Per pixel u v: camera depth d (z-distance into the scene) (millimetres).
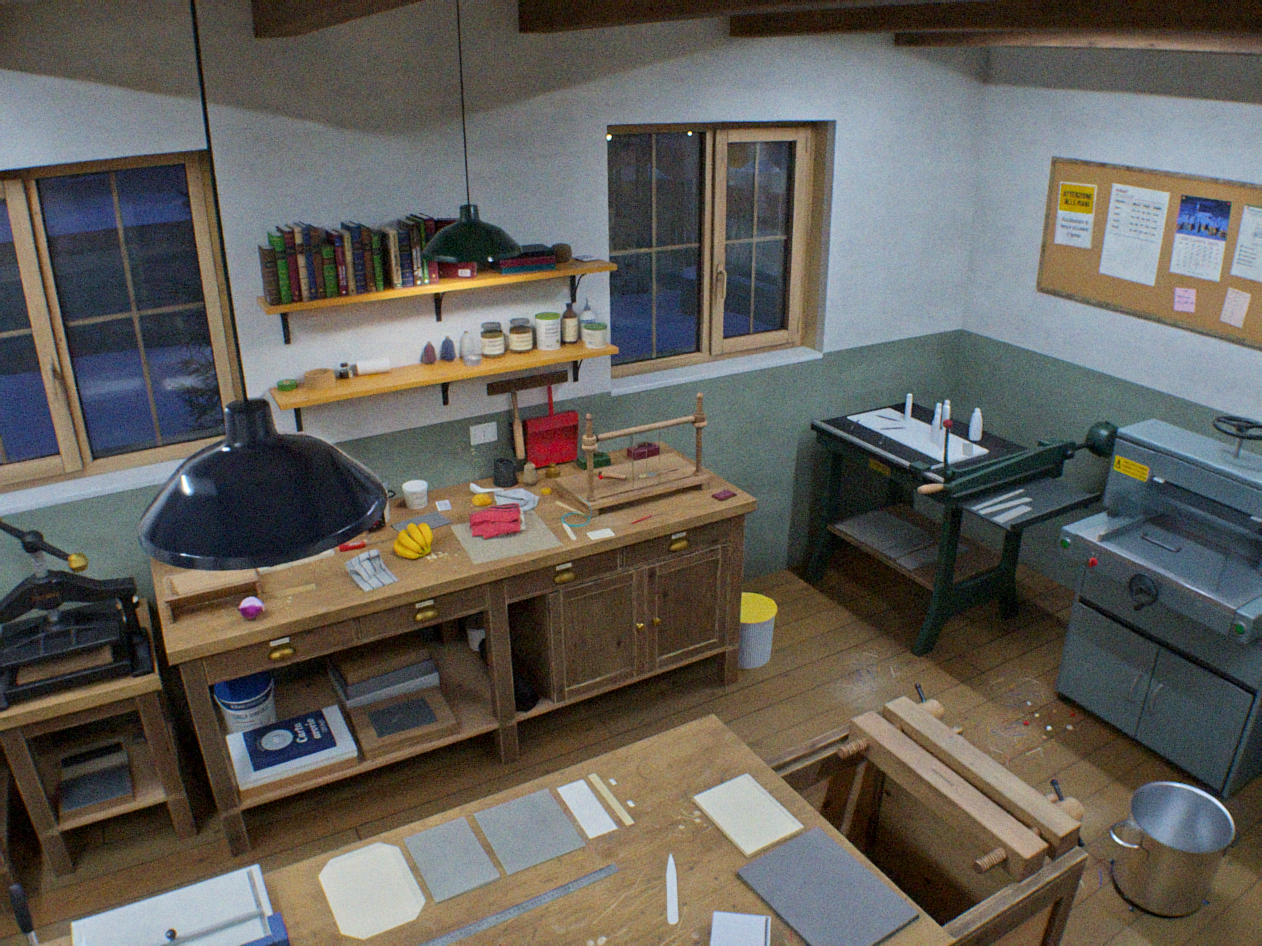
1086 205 4291
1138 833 2860
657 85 3764
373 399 3621
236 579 3090
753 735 3813
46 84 2706
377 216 3390
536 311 3843
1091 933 2829
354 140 3255
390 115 3287
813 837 2102
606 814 2195
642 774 2326
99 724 3477
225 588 2972
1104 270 4284
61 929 2821
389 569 3254
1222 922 2821
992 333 4975
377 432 3675
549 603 3484
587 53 3571
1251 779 3443
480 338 3718
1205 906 2889
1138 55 3888
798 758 2626
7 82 2647
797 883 1977
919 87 4445
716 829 2148
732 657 4075
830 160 4361
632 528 3542
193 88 2932
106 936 1758
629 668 3800
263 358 3355
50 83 2711
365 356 3547
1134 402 4303
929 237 4809
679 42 3746
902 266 4780
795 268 4592
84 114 2793
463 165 3485
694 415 3759
